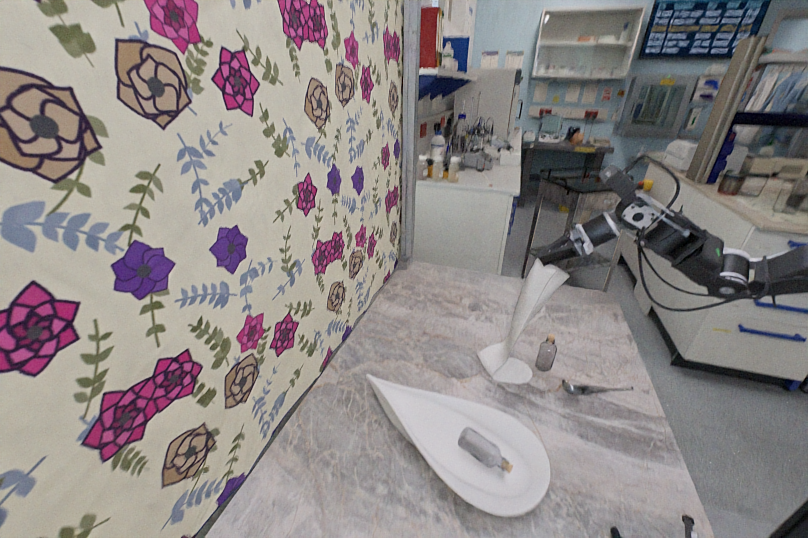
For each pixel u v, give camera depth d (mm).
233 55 443
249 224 523
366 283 1020
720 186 1801
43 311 298
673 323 1968
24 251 281
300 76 586
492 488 586
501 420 678
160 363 416
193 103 402
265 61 498
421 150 2645
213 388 498
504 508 533
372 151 925
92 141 311
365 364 855
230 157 468
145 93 350
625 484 604
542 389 793
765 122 1777
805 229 1368
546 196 2336
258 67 488
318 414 723
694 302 1797
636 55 3875
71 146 298
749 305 1594
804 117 1672
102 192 326
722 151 1897
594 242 685
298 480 601
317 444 663
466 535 532
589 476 616
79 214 313
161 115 369
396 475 613
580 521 551
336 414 724
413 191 1200
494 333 971
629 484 604
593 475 618
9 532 300
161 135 373
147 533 430
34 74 268
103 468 365
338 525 541
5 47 250
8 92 257
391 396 731
